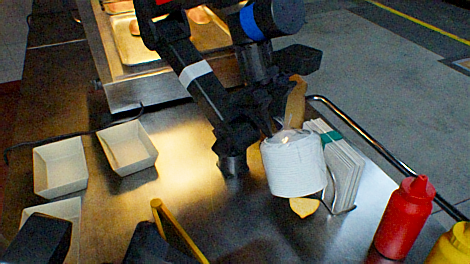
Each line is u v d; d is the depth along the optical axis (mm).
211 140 834
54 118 924
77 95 1013
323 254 587
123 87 877
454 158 2069
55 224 226
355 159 594
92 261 588
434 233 614
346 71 2938
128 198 697
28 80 1091
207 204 679
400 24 3716
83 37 1351
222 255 591
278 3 435
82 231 637
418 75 2853
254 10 455
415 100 2566
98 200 695
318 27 3710
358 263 573
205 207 674
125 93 889
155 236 296
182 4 572
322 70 2962
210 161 776
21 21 2530
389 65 3001
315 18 3917
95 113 937
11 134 2368
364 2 4300
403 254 566
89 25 759
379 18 3868
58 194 696
